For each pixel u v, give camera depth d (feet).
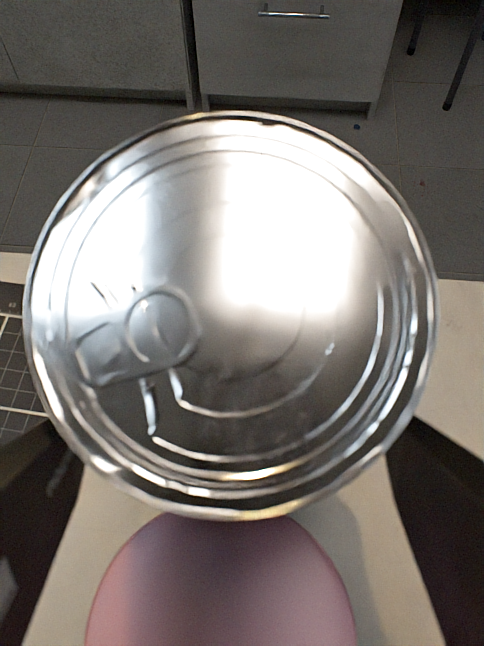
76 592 0.777
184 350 0.340
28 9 4.412
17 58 4.824
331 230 0.352
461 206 4.673
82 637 0.751
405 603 0.767
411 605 0.765
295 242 0.351
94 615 0.509
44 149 5.034
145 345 0.341
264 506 0.320
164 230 0.354
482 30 5.786
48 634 0.753
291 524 0.545
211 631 0.502
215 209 0.356
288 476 0.324
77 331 0.339
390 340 0.338
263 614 0.508
